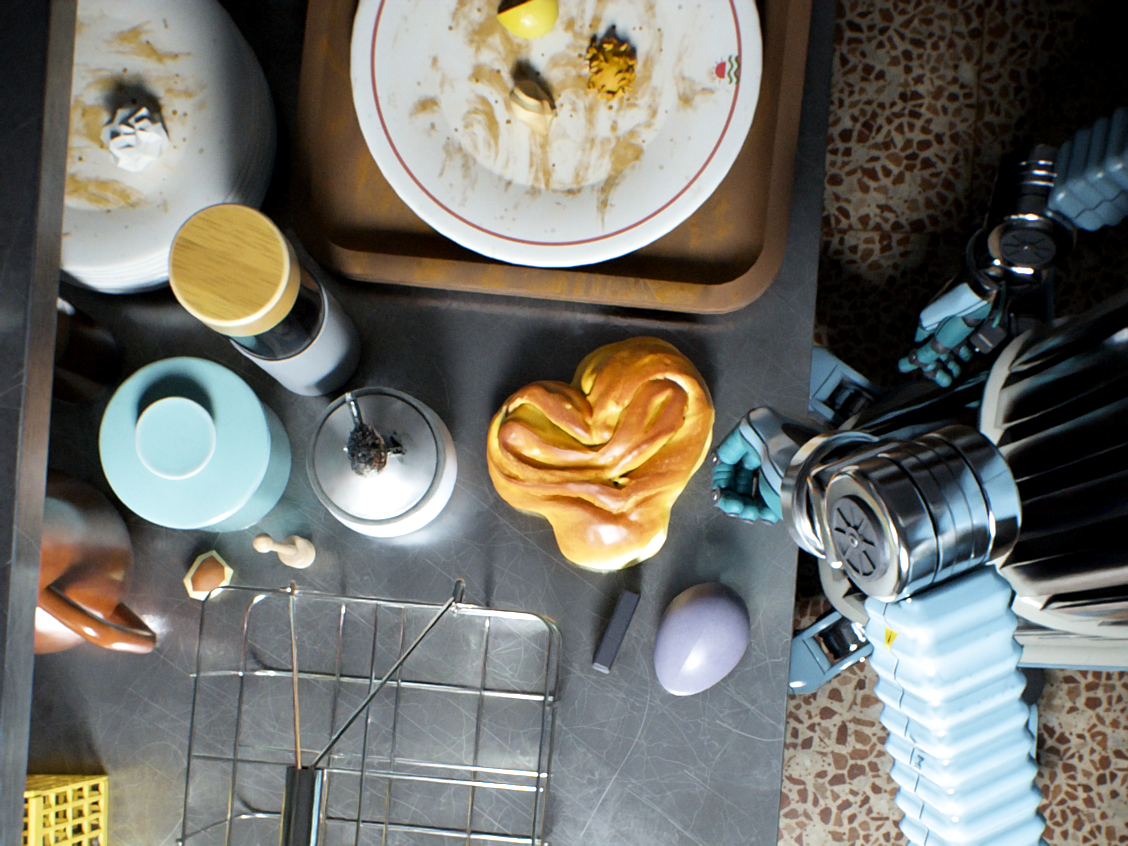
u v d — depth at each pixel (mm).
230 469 974
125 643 939
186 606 1068
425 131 1023
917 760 758
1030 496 1179
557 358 1058
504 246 1014
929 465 695
